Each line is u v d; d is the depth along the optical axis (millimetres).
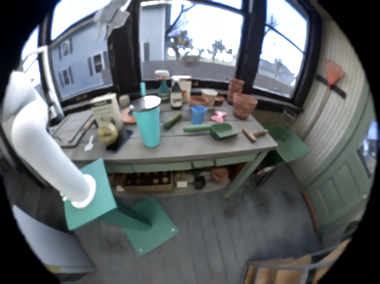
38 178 562
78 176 204
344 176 355
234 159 556
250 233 789
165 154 418
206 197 1109
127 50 536
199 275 508
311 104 906
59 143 369
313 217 662
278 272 202
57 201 673
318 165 839
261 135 553
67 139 400
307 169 1037
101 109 401
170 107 705
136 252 622
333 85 432
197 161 512
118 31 414
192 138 494
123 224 447
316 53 460
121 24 199
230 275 478
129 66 621
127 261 528
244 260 580
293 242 559
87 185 235
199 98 638
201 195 1125
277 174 1322
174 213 964
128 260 539
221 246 723
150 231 794
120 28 403
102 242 592
